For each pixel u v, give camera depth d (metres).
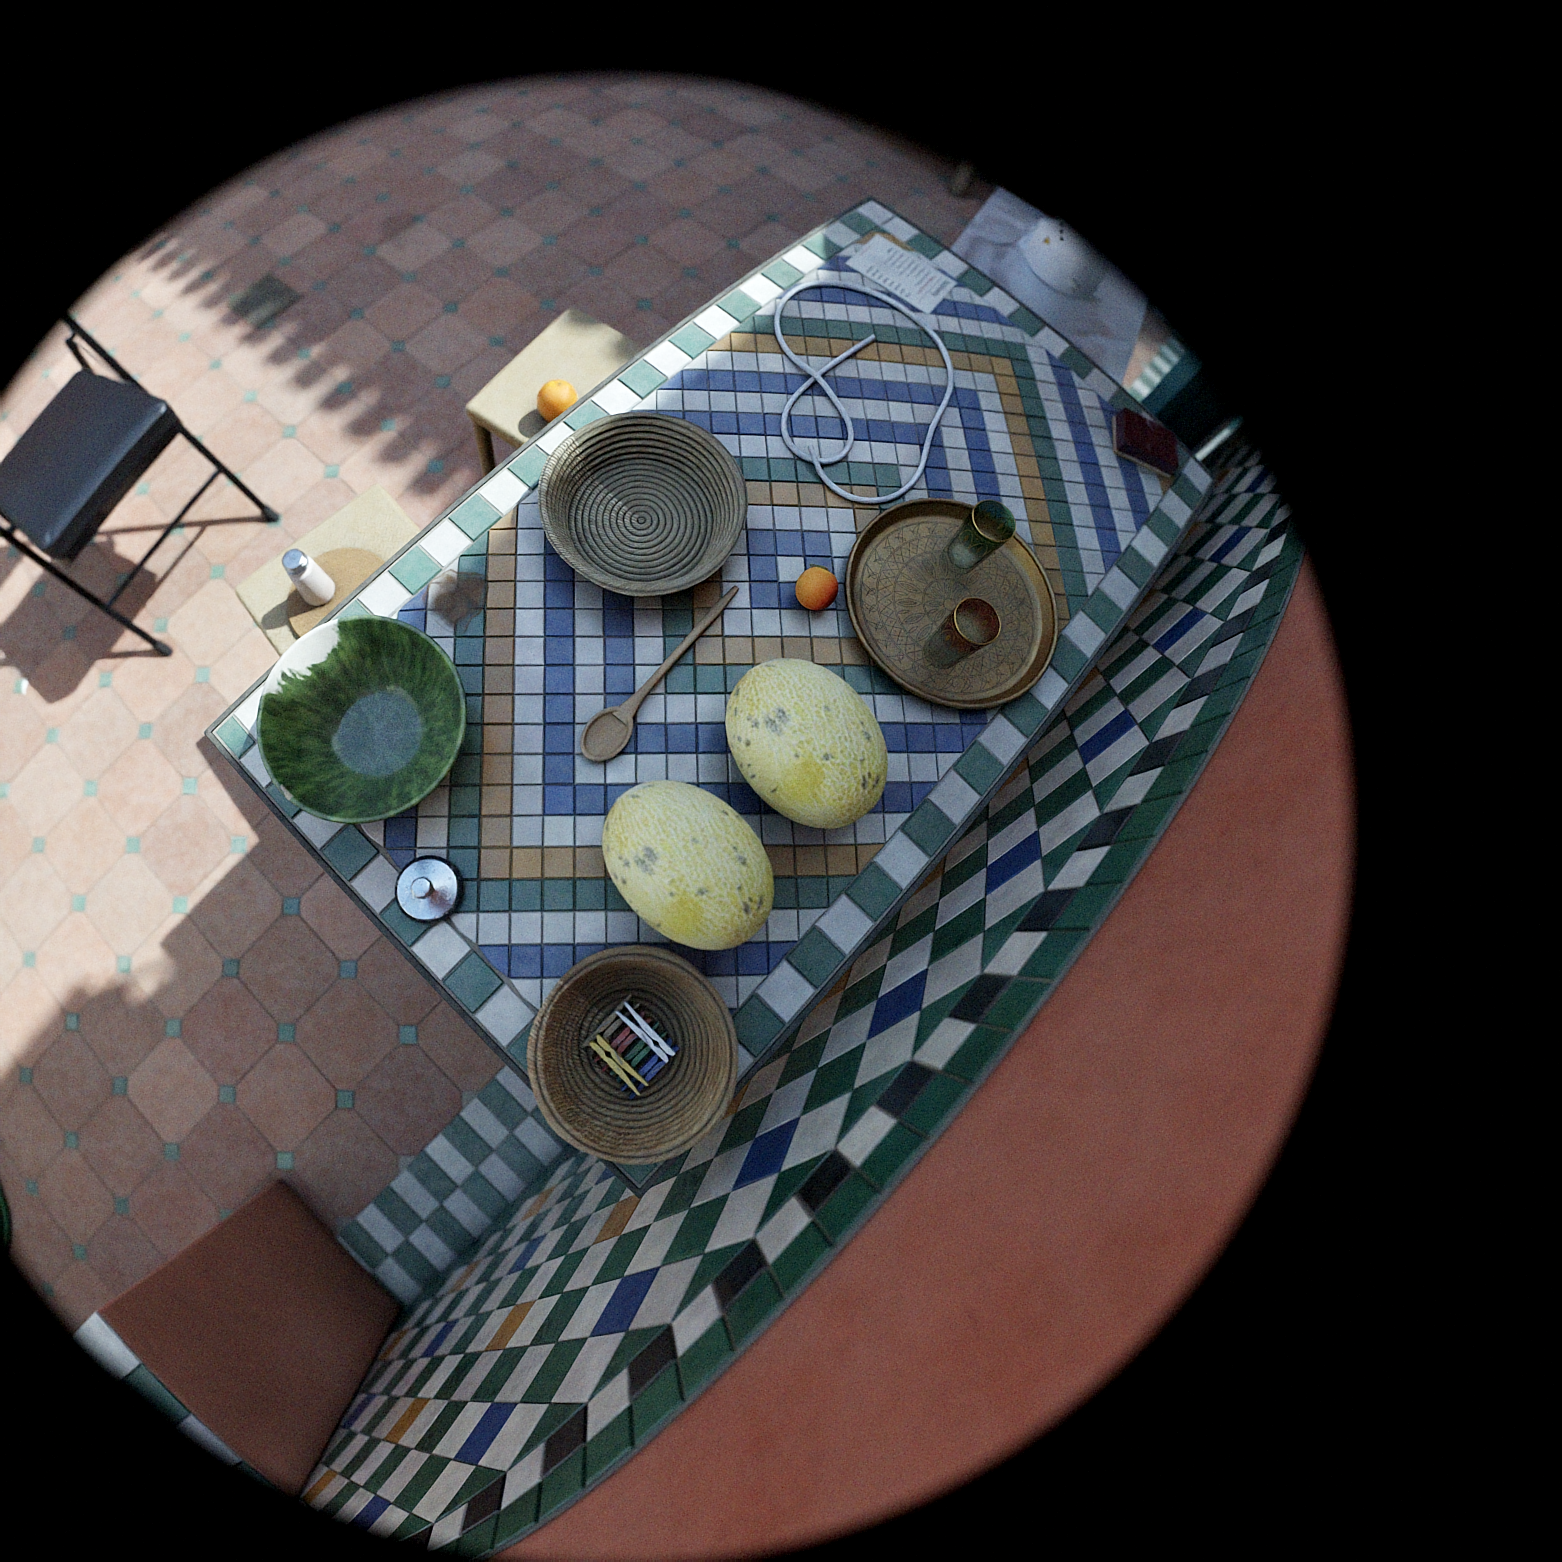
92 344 1.137
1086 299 0.970
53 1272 1.275
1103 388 0.840
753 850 0.599
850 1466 0.267
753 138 1.878
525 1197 1.277
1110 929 0.448
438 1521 0.465
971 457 0.809
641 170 1.828
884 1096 0.528
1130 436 0.797
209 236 1.778
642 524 0.767
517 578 0.766
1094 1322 0.233
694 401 0.812
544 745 0.735
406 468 1.620
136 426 1.136
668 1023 0.675
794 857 0.720
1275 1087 0.238
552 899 0.705
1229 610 0.623
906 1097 0.499
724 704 0.745
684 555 0.762
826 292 0.850
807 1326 0.385
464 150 1.844
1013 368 0.839
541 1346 0.648
